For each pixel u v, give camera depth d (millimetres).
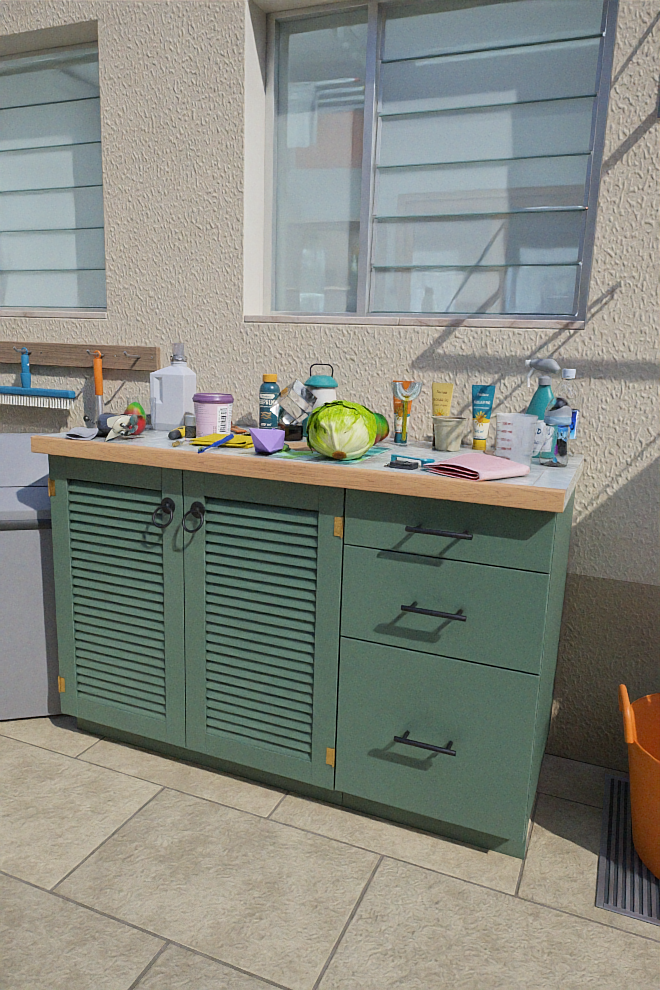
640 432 1805
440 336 1957
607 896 1515
